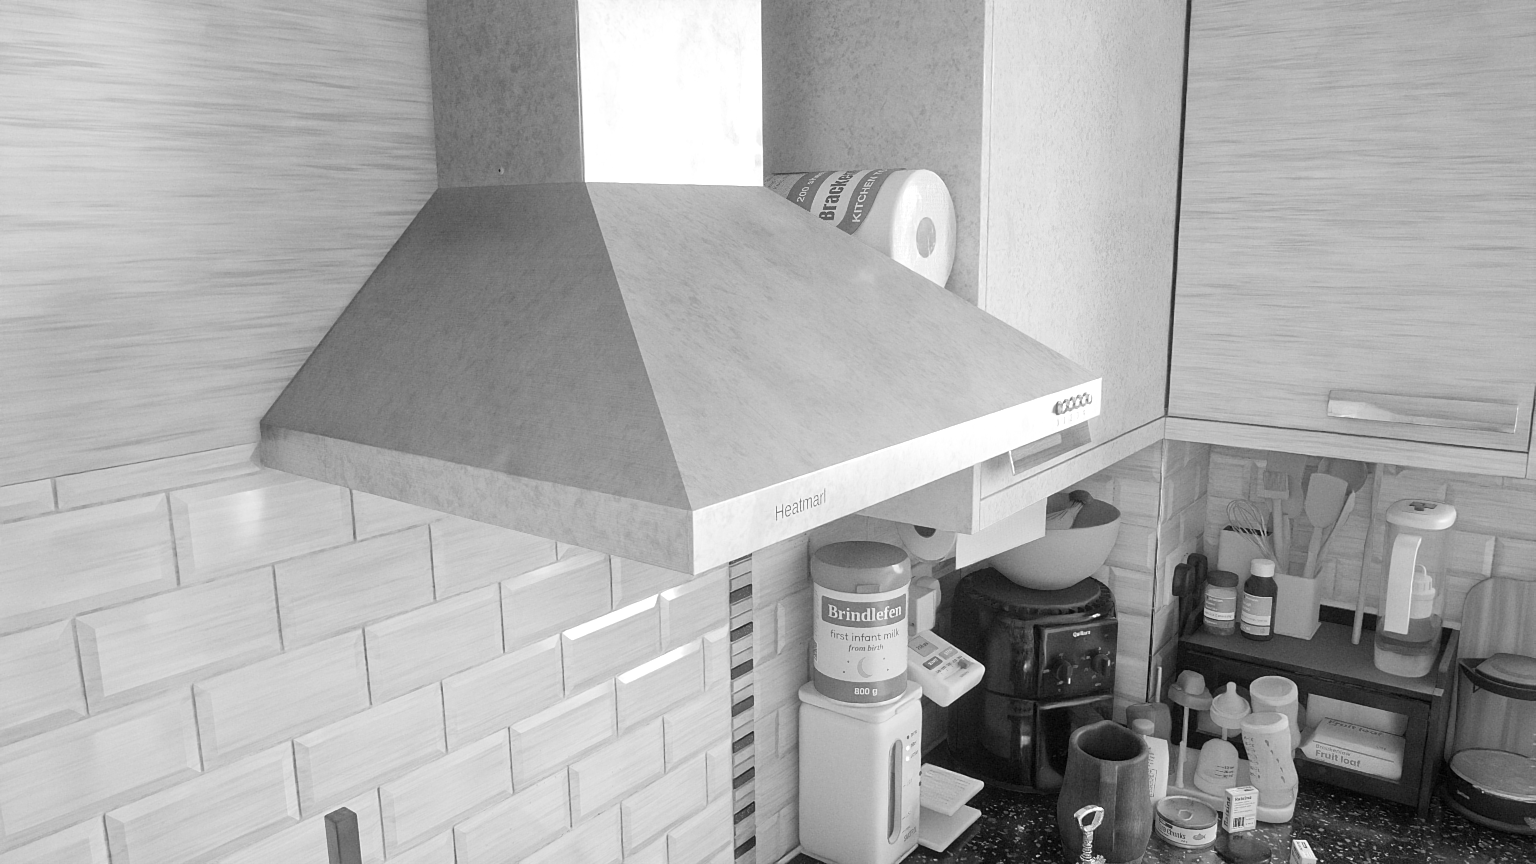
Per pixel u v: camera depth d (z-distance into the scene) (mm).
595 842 1233
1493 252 1407
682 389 682
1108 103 1385
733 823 1451
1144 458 1780
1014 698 1679
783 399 731
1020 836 1602
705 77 956
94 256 763
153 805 832
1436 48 1409
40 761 763
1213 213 1615
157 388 808
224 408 850
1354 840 1573
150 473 804
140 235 786
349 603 949
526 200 884
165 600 824
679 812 1349
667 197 909
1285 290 1571
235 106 830
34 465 747
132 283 786
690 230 878
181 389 822
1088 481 1846
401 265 915
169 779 840
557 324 755
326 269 906
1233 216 1598
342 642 950
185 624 837
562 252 810
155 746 827
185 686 845
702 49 949
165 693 833
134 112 773
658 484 613
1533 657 1683
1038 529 1612
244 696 881
